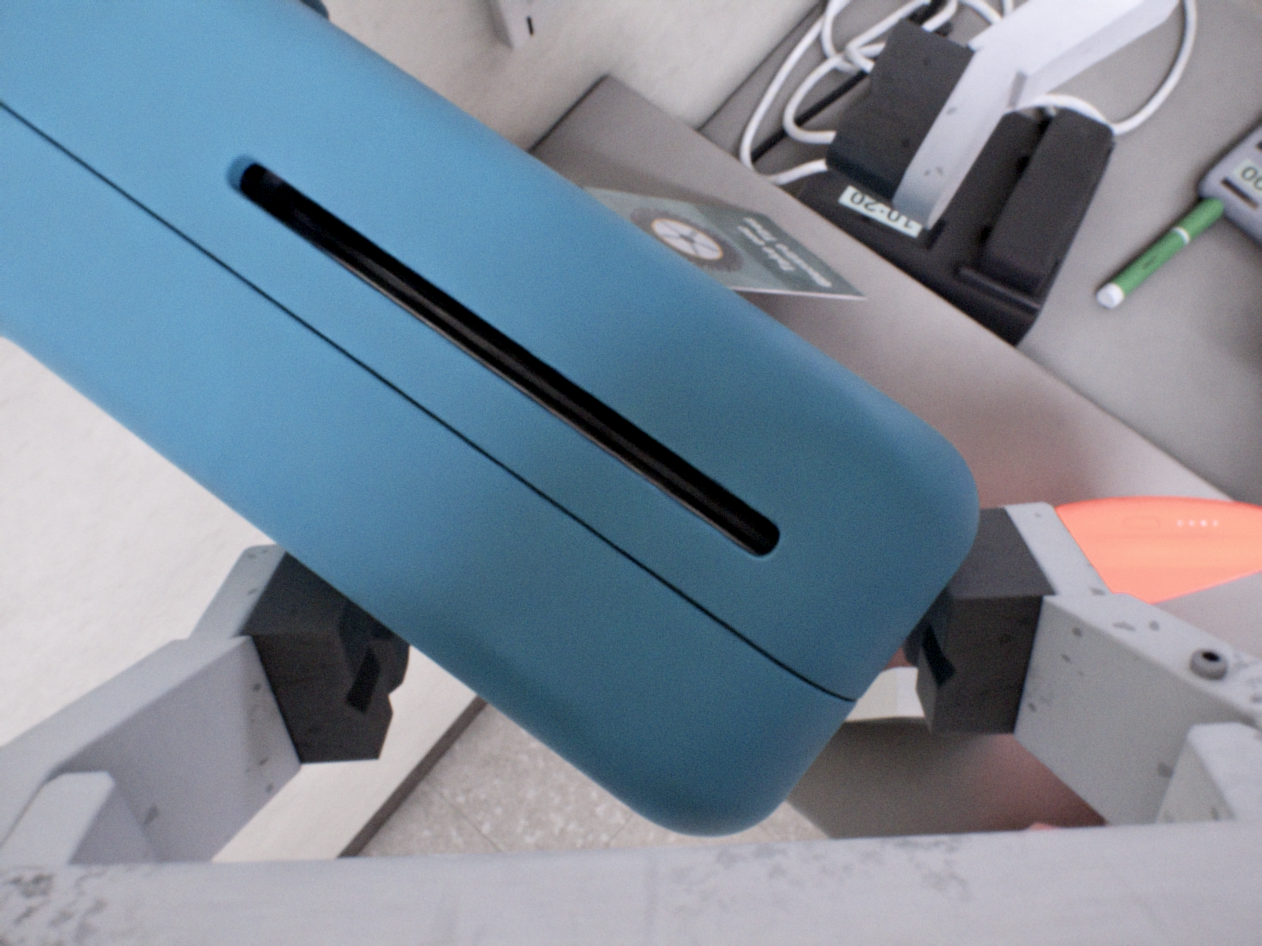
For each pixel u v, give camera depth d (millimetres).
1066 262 704
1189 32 743
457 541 77
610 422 89
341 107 77
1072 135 658
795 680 74
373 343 77
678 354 74
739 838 1459
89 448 443
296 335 78
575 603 76
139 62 79
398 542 78
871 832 458
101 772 69
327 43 78
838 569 73
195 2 78
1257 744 64
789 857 51
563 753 79
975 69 100
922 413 514
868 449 72
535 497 76
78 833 64
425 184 76
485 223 75
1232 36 748
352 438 78
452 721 1434
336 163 77
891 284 536
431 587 77
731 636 74
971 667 86
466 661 78
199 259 79
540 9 480
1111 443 502
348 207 77
